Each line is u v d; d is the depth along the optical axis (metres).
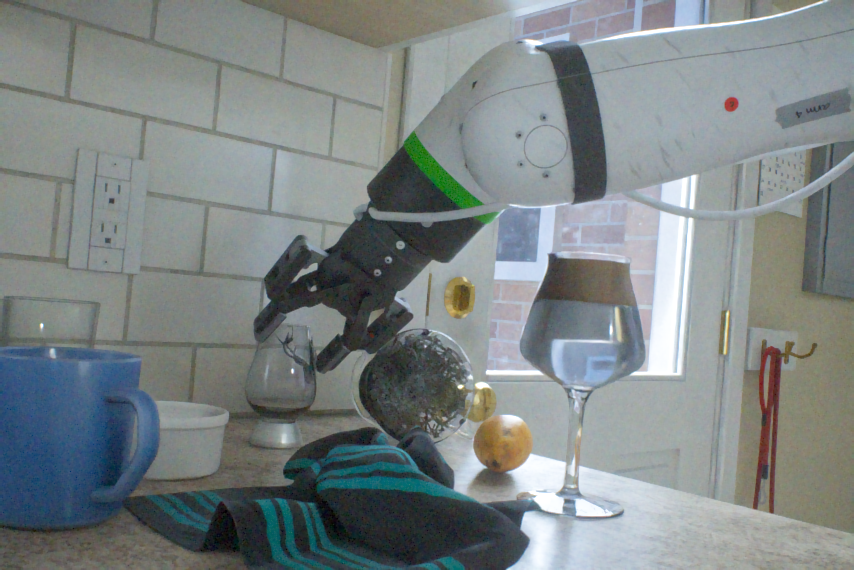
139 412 0.446
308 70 0.947
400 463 0.469
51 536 0.443
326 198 0.971
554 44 0.566
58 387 0.445
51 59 0.755
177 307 0.849
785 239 1.833
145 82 0.816
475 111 0.526
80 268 0.776
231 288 0.891
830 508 2.072
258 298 0.914
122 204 0.799
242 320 0.902
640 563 0.483
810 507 1.987
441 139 0.655
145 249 0.824
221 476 0.616
